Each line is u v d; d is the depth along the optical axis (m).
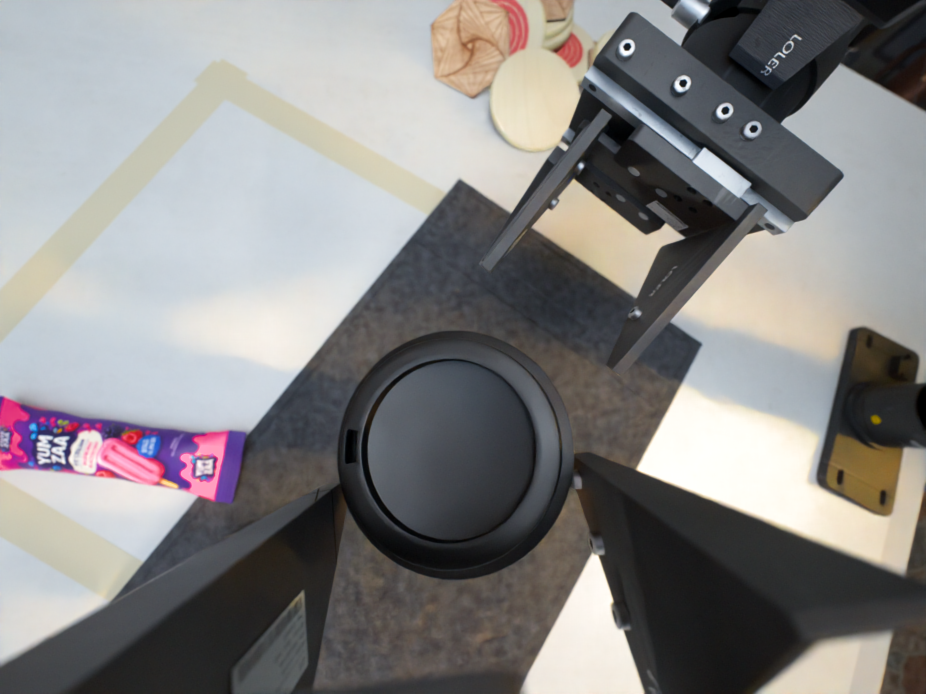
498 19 0.412
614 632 0.342
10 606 0.299
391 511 0.128
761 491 0.385
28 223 0.363
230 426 0.344
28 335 0.342
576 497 0.360
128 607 0.064
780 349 0.422
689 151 0.151
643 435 0.380
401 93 0.439
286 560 0.095
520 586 0.338
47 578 0.306
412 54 0.453
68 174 0.377
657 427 0.383
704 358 0.409
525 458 0.128
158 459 0.304
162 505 0.325
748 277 0.437
